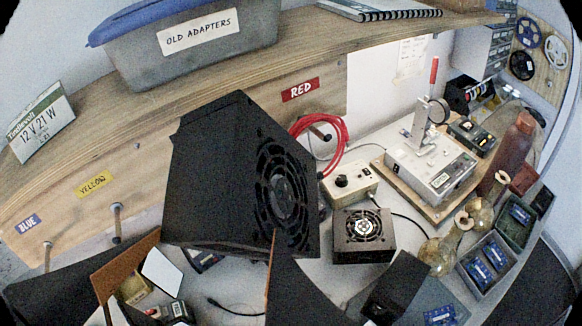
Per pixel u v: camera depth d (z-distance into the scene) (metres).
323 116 0.338
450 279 0.472
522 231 0.499
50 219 0.236
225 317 0.479
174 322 0.336
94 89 0.324
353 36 0.321
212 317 0.479
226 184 0.149
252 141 0.177
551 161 1.062
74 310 0.072
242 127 0.170
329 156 0.767
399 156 0.652
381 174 0.687
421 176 0.599
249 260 0.568
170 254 0.590
